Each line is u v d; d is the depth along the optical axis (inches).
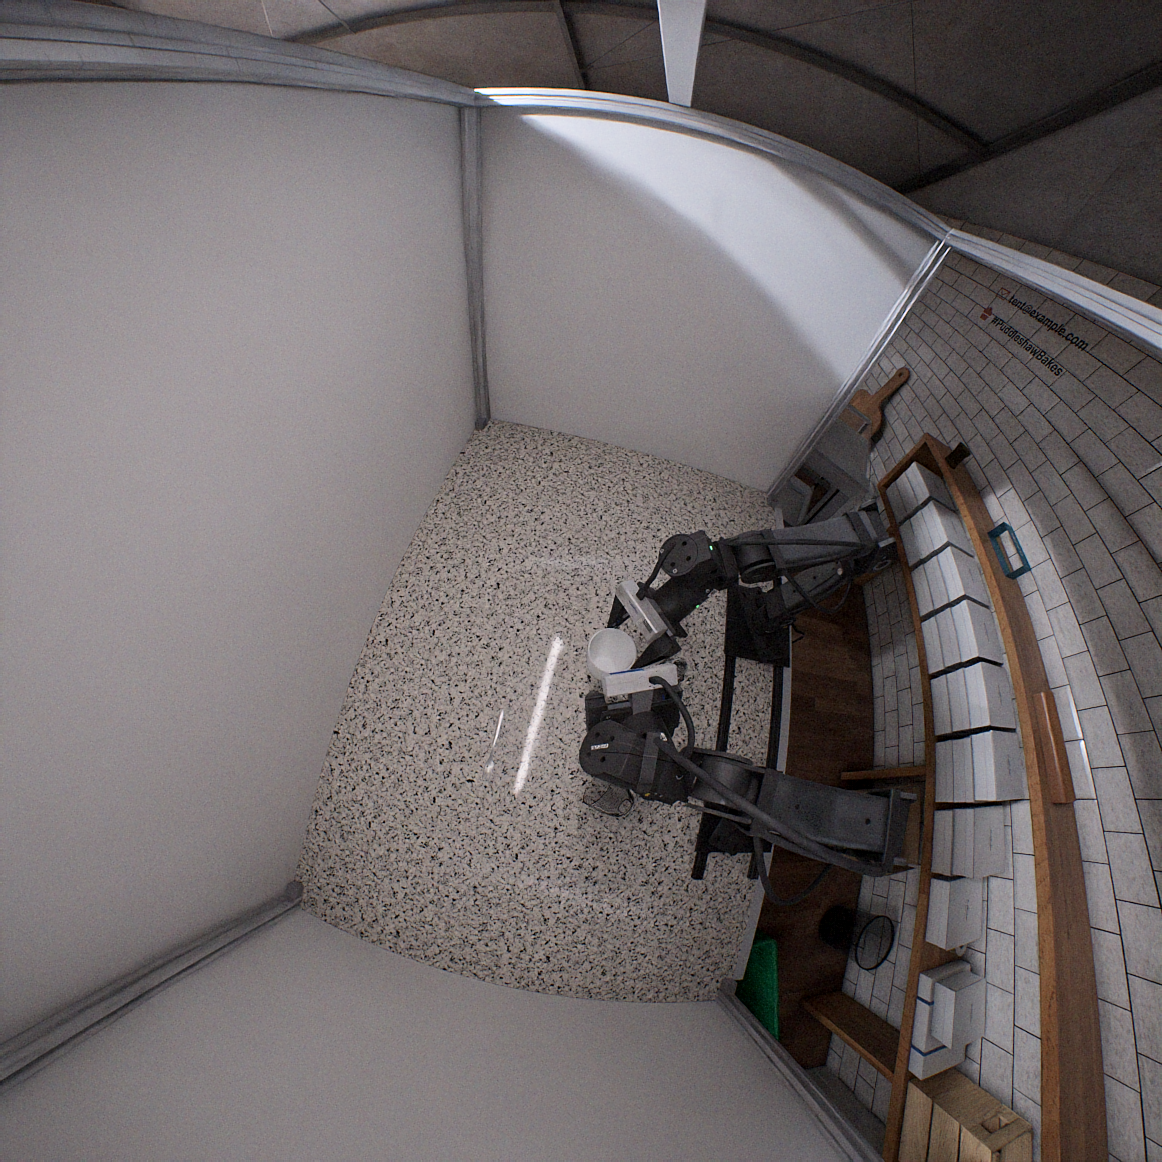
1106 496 19.53
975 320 38.85
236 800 13.44
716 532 38.24
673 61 5.84
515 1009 14.39
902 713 53.69
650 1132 6.11
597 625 31.97
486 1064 9.19
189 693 10.74
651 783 11.92
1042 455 29.06
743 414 33.90
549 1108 7.13
